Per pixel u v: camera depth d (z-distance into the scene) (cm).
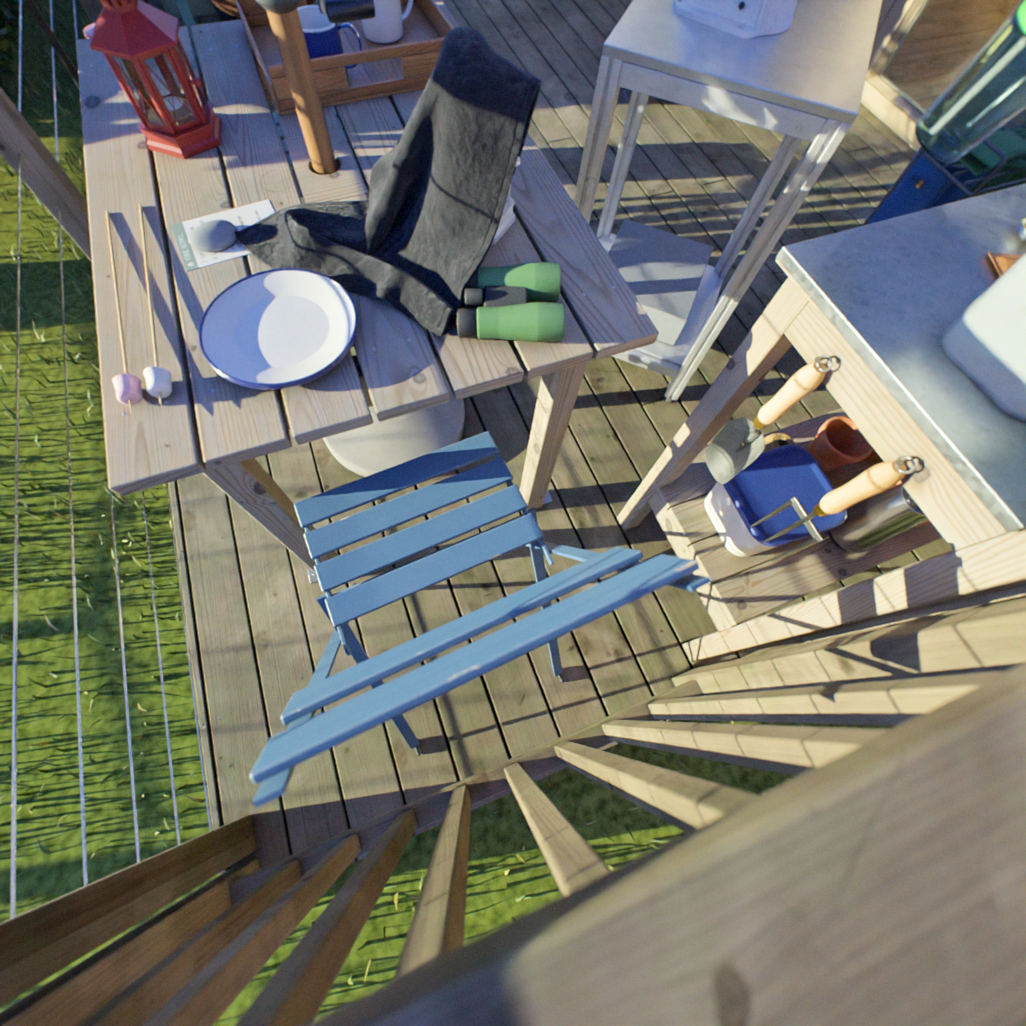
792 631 81.0
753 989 17.9
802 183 89.7
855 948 18.6
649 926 18.6
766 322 66.1
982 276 57.8
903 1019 17.8
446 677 38.7
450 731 111.4
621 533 133.1
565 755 87.4
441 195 62.9
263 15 92.1
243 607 120.7
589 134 96.6
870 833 20.1
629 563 52.6
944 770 21.2
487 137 58.3
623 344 65.8
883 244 59.3
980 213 62.6
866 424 57.2
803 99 79.4
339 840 91.1
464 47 54.9
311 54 81.9
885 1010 17.9
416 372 62.1
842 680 64.8
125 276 66.6
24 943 50.5
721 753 52.9
